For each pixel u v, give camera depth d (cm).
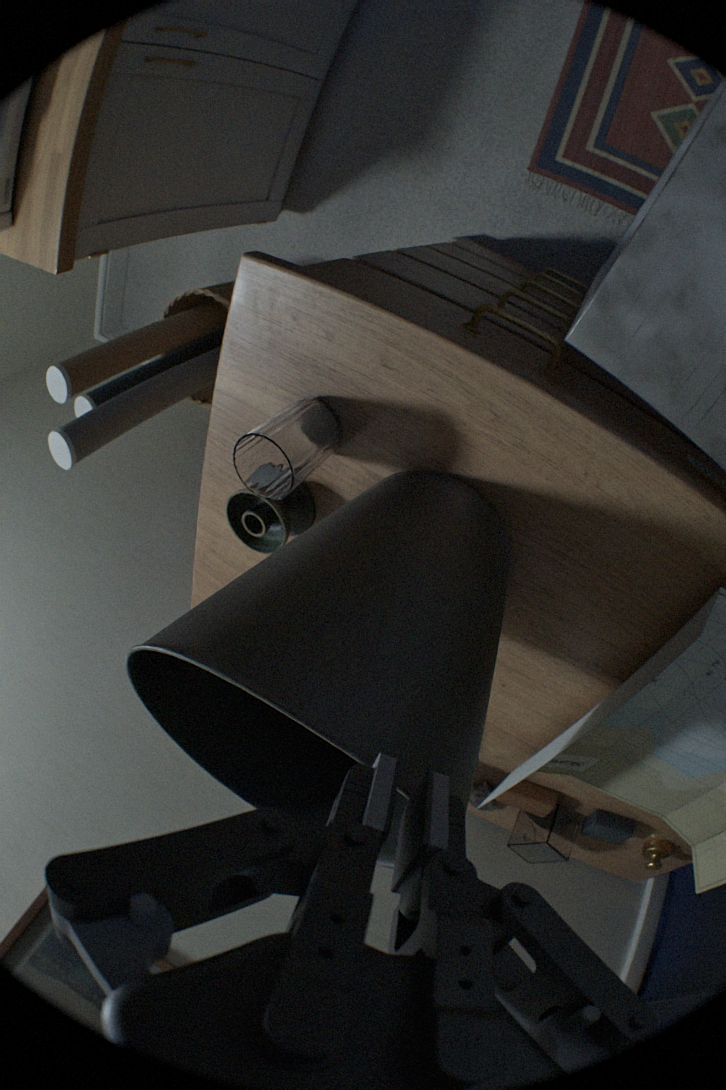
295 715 25.7
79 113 43.5
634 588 46.5
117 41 37.3
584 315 39.5
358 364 46.7
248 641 29.2
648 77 62.2
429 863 10.3
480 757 72.1
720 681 46.8
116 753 73.1
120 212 68.8
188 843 8.4
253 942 6.8
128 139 58.0
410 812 14.0
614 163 79.7
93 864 6.7
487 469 47.0
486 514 46.9
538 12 61.5
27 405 122.4
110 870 6.8
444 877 9.8
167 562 104.3
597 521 44.7
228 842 8.9
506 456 45.4
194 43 50.4
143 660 34.8
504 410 43.2
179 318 99.2
